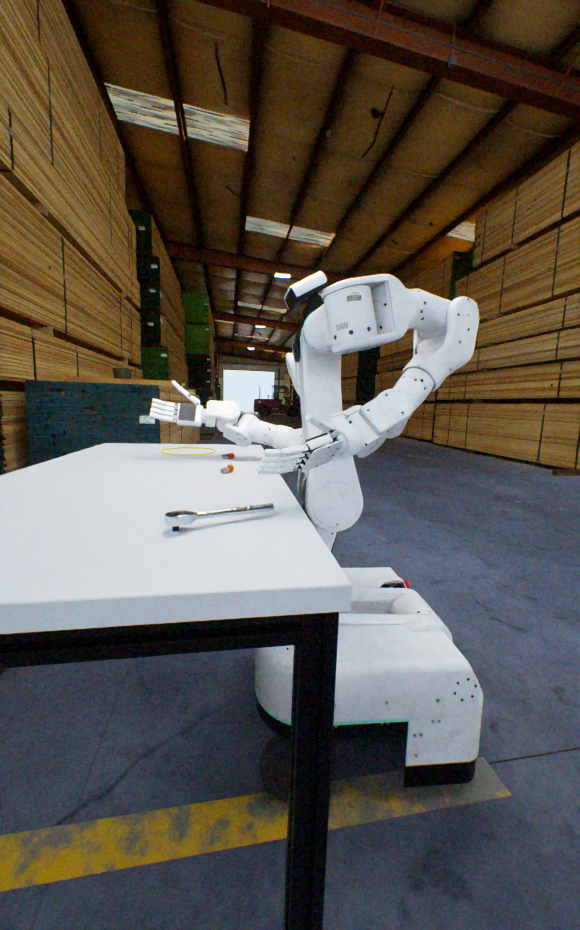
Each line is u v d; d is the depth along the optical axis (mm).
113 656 364
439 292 9783
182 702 1135
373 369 15140
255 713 1102
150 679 1224
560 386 5803
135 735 1018
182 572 400
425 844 784
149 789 878
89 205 4604
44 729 1028
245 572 405
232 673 1263
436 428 9185
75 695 1149
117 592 355
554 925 666
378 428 713
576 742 1038
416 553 2357
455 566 2179
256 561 434
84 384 2962
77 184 4227
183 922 656
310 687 404
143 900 683
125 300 6128
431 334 833
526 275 6553
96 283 4773
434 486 4414
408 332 11328
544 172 6146
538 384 6238
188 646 375
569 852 778
